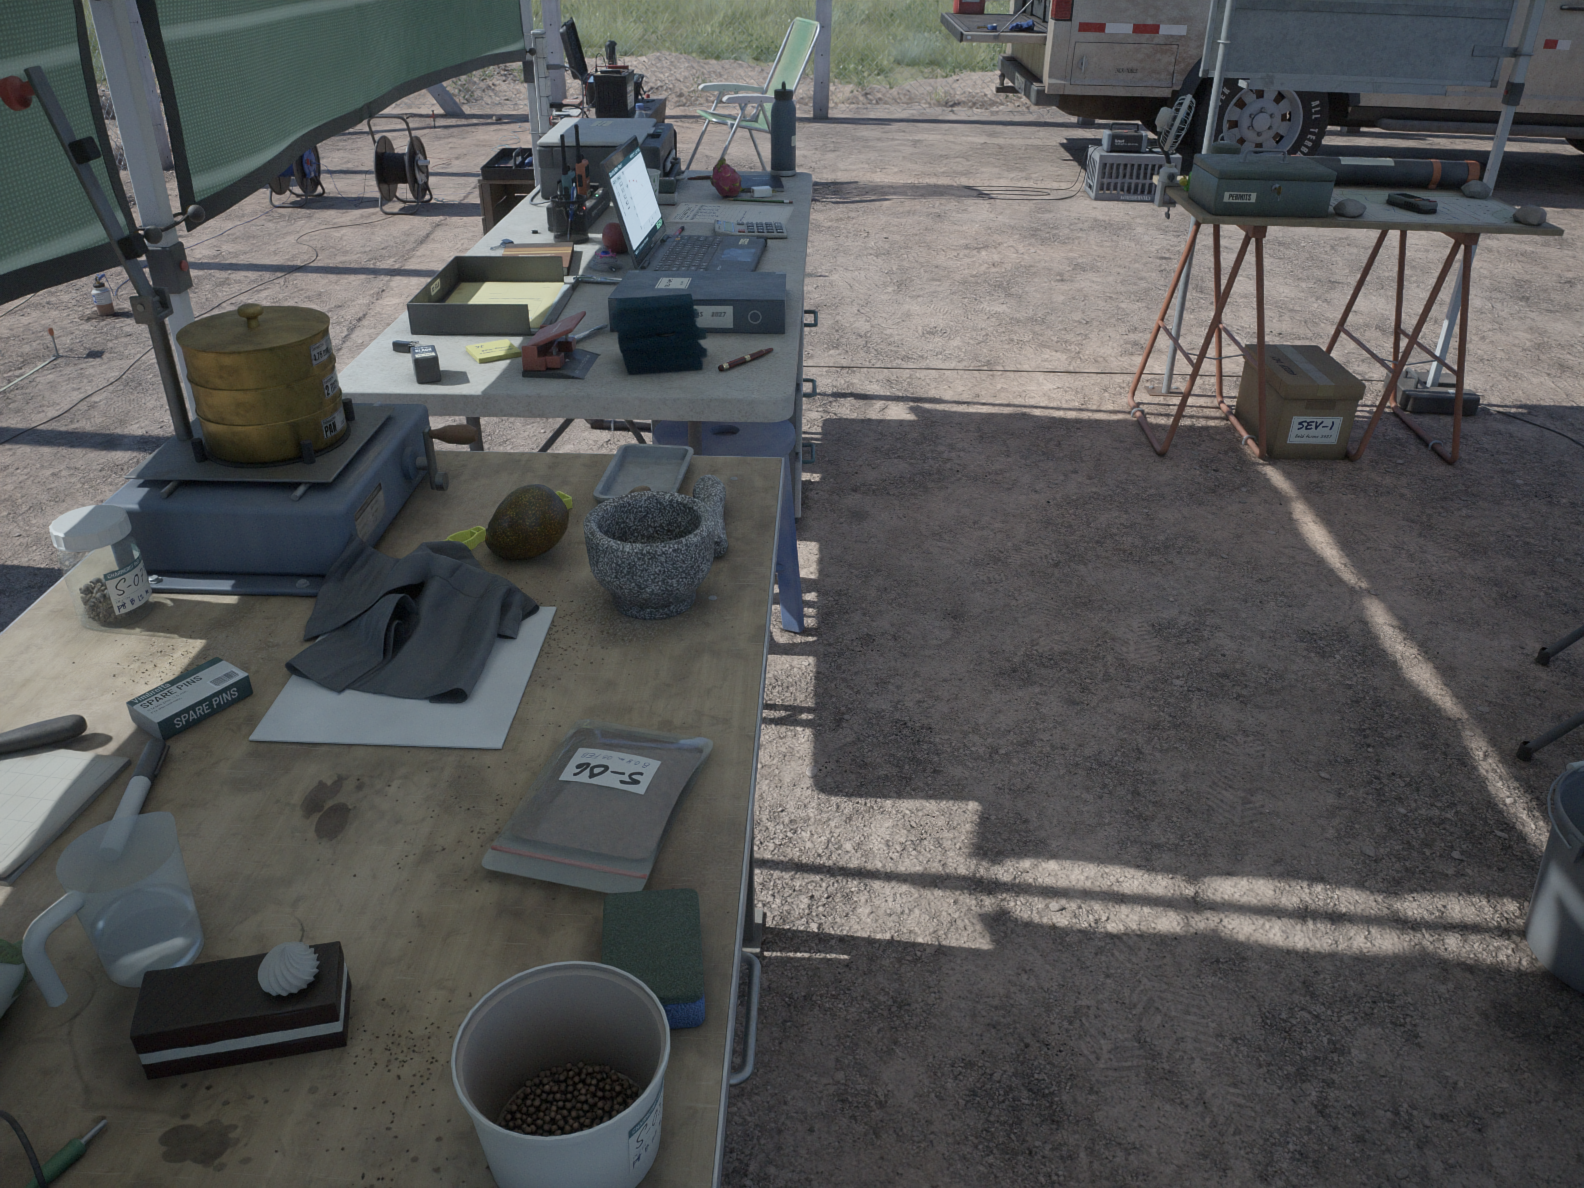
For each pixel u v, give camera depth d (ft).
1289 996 5.816
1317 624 8.870
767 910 6.308
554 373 6.340
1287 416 11.307
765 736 7.625
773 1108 5.260
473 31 9.411
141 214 5.098
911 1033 5.622
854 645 8.566
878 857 6.668
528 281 7.905
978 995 5.823
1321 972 5.949
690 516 3.942
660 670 3.609
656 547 3.654
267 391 3.971
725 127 28.293
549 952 2.636
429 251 18.066
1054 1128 5.179
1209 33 11.241
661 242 8.642
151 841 2.600
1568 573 9.593
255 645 3.706
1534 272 17.868
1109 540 10.013
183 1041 2.294
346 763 3.204
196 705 3.325
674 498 3.963
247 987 2.365
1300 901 6.382
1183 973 5.946
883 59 37.854
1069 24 21.183
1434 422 12.433
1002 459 11.446
